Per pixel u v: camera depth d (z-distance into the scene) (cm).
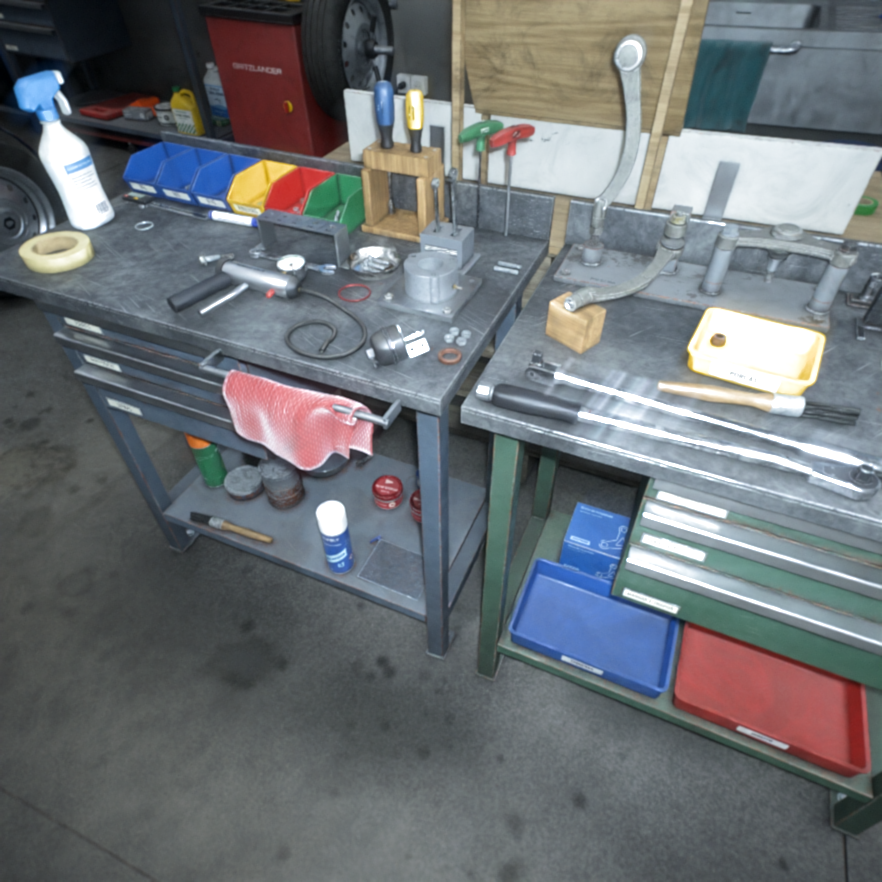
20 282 104.8
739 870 118.2
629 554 92.8
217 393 107.8
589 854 119.8
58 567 168.5
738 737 118.4
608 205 99.5
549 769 130.5
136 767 131.9
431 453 99.3
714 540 82.3
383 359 84.8
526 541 152.2
